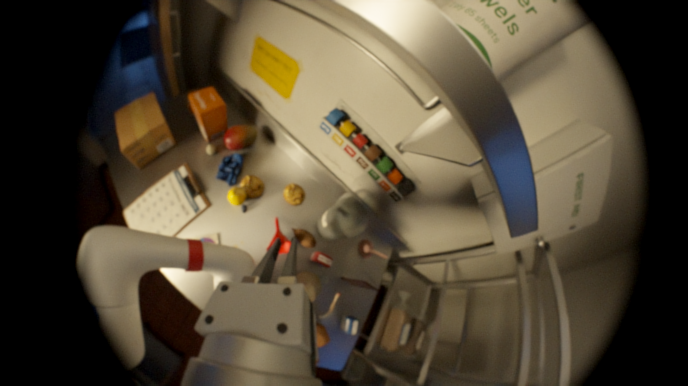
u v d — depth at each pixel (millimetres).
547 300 306
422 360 644
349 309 487
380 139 403
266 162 517
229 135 368
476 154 109
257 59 319
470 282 771
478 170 328
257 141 517
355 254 614
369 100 336
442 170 385
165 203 214
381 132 390
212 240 301
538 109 143
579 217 114
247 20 196
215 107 292
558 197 144
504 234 286
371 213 631
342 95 352
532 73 107
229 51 300
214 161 375
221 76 382
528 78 120
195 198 297
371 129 392
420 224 586
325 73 316
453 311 820
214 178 363
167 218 211
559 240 256
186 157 298
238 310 51
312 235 490
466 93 58
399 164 435
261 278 96
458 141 153
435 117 295
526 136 198
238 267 162
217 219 336
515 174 70
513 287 570
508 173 72
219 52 304
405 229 653
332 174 582
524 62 58
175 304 377
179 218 242
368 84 305
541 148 169
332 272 519
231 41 262
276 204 490
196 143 333
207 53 308
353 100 352
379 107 340
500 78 89
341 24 203
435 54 50
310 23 210
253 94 447
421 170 419
